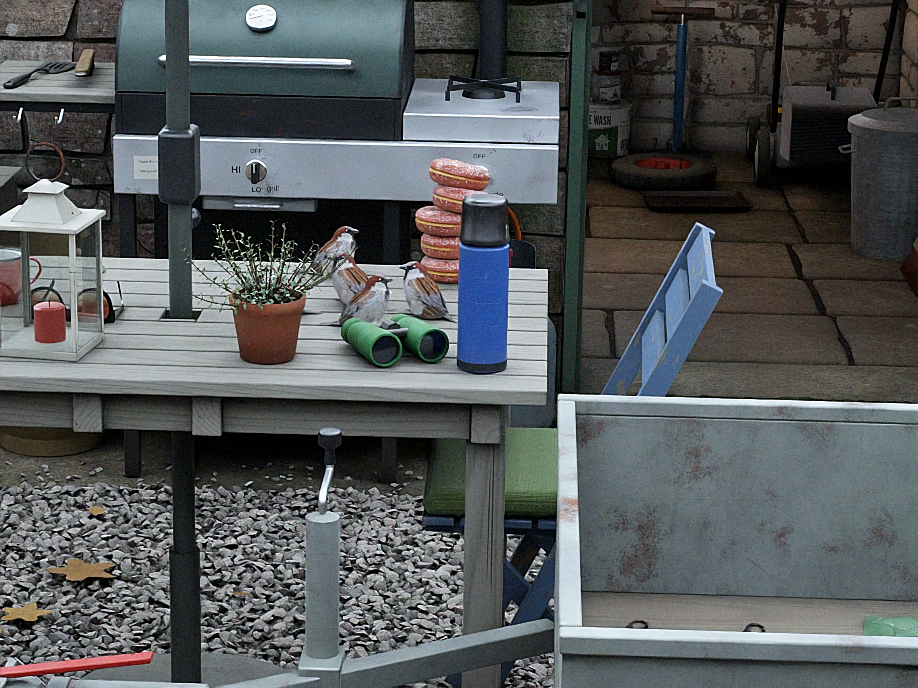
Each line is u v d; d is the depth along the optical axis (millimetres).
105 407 3592
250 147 5112
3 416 3602
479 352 3582
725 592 3603
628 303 6938
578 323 6053
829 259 7510
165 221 5676
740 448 3541
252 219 5669
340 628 4545
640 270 7330
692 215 8098
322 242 5678
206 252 5695
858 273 7338
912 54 8812
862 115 7507
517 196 5120
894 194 7444
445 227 4077
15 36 5860
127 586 4739
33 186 3601
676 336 3654
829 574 3589
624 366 4086
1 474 5373
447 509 3785
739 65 9119
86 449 5532
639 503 3570
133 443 5344
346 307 3824
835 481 3549
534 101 5290
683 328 3650
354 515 5183
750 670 2681
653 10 8950
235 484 5343
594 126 9003
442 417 3577
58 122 5121
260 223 5671
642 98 9177
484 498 3632
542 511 3780
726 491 3560
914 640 2663
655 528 3580
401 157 5106
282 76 5109
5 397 3593
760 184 8531
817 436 3531
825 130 8135
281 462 5487
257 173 5090
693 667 2682
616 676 2689
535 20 5807
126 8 5174
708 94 9167
